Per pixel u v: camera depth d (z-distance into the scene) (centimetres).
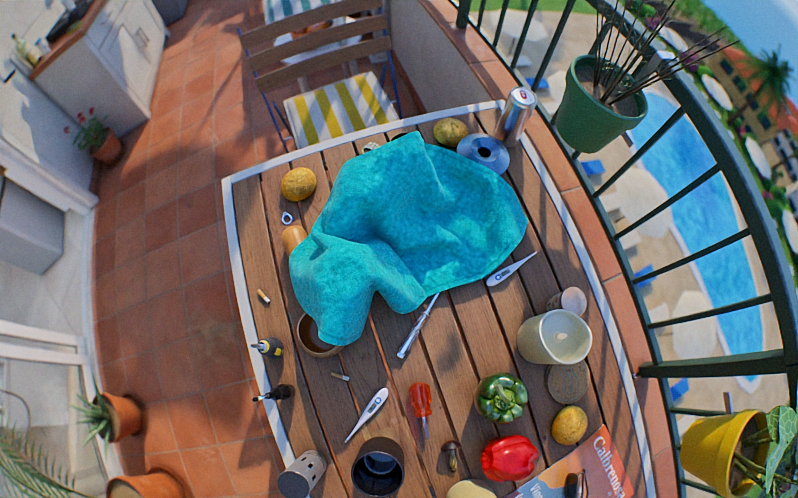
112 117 142.3
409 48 135.5
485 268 58.3
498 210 58.5
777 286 24.7
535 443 50.9
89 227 141.5
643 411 60.8
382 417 52.6
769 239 25.2
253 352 55.4
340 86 102.5
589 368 54.9
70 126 120.2
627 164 53.5
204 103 163.7
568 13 49.4
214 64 174.8
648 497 45.8
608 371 54.3
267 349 49.3
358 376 54.5
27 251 108.6
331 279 43.4
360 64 169.1
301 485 38.1
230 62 174.5
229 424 116.3
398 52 154.4
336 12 75.9
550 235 61.8
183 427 114.4
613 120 38.8
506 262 60.2
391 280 48.5
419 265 59.5
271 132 155.1
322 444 51.0
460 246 59.0
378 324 57.0
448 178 64.4
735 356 35.7
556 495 47.3
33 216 111.0
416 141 48.6
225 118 159.2
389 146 49.0
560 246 61.2
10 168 76.7
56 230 132.5
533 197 64.1
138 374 119.9
